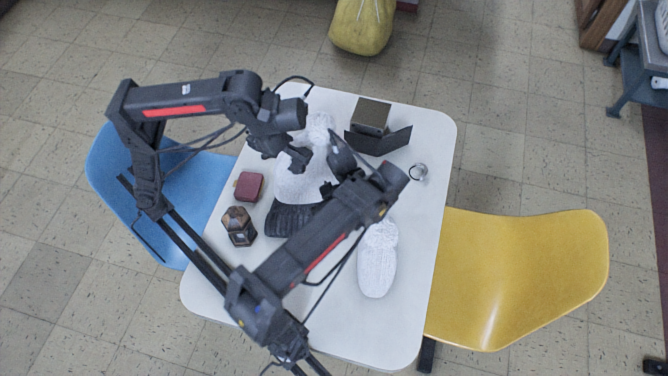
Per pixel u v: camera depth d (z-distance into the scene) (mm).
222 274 1101
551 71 2454
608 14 2334
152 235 1404
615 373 1643
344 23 2327
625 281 1827
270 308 579
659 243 1912
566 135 2223
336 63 2508
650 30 2053
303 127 806
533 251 1319
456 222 1481
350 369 1670
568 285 1106
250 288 644
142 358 1700
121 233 1978
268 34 2643
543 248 1274
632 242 1917
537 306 1196
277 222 1145
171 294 1830
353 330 1026
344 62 2511
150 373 1672
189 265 1115
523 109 2314
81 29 2701
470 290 1381
